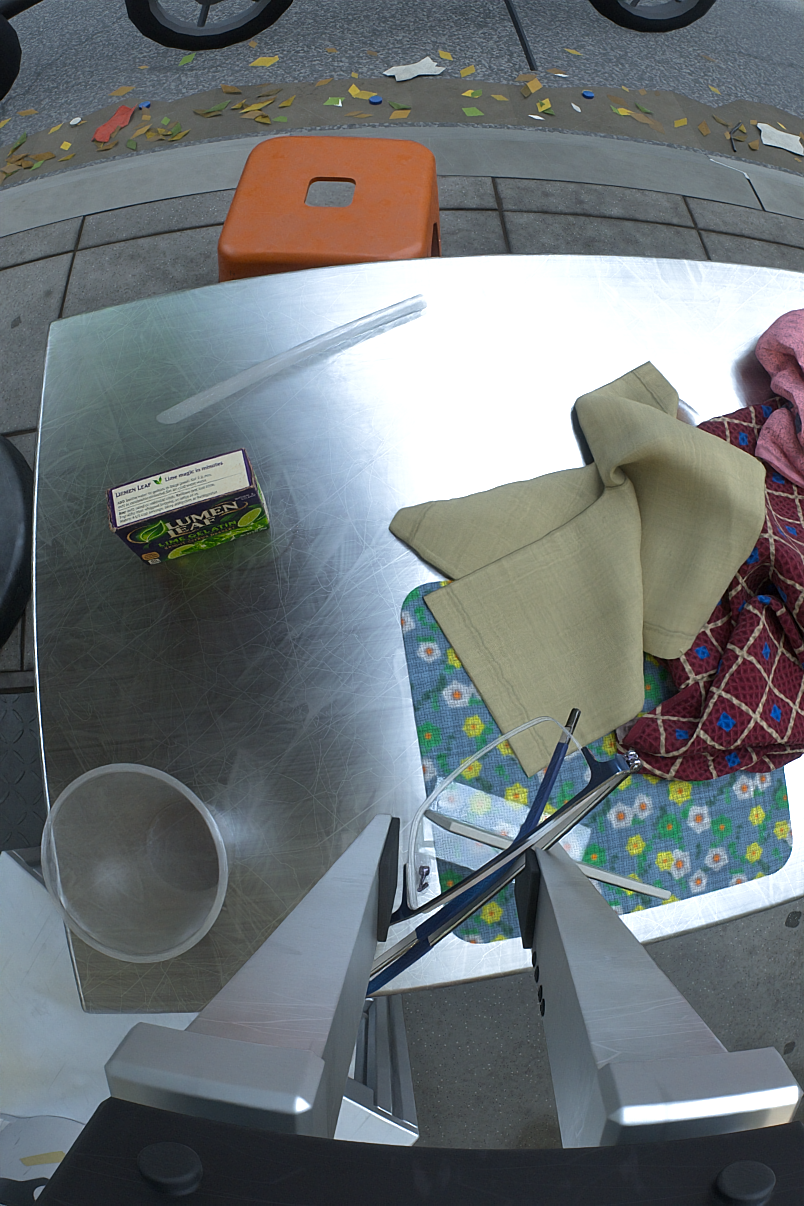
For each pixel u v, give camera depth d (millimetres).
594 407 478
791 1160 51
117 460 475
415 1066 919
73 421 479
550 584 466
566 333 512
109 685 448
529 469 489
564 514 477
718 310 528
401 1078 585
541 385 502
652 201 1211
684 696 442
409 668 458
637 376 502
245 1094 68
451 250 1152
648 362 502
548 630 463
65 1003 476
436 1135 899
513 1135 903
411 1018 932
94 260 1120
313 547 471
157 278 1116
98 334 493
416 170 798
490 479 486
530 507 470
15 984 475
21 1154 391
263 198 779
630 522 459
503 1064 925
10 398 1063
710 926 442
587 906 130
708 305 528
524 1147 900
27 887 491
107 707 446
